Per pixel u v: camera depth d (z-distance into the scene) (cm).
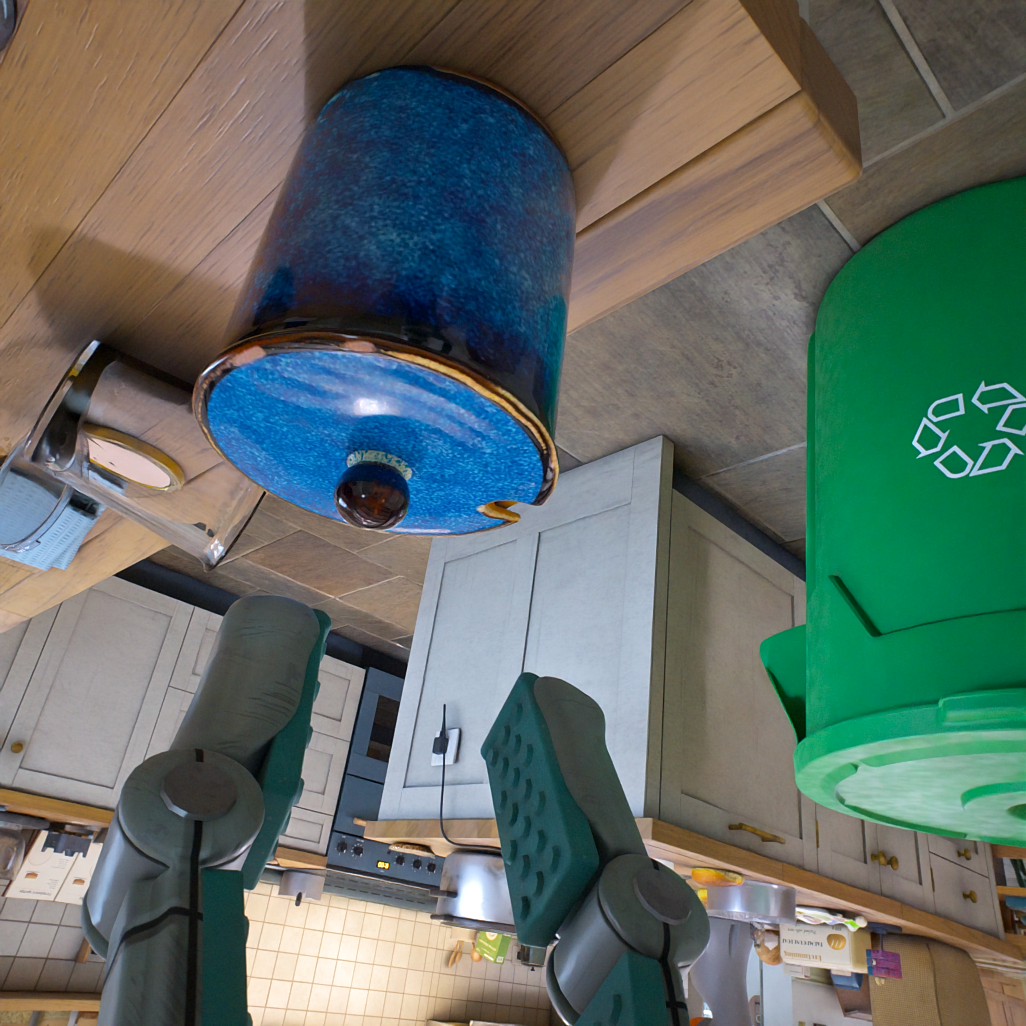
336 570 301.4
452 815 196.6
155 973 6.5
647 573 184.1
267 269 22.4
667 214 29.0
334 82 26.3
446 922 199.3
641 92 25.2
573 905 9.7
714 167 27.2
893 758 103.0
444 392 20.8
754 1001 676.9
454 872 202.0
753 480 212.5
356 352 20.0
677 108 25.5
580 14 23.4
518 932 9.9
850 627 113.2
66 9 25.5
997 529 103.2
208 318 37.4
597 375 183.3
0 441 50.3
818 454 141.4
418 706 223.8
